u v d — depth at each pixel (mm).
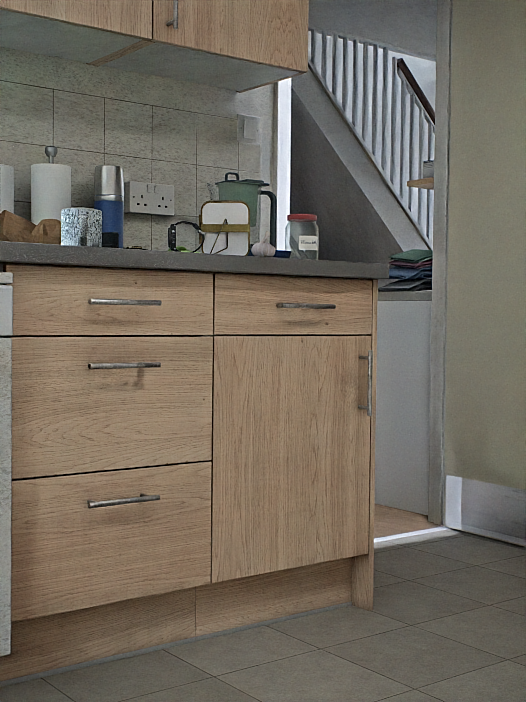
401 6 5254
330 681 2065
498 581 2870
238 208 2295
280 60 2650
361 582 2582
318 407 2433
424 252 4036
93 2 2306
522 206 3269
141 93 2759
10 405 1882
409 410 3893
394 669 2140
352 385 2500
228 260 2202
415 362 3863
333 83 5727
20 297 1946
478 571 2981
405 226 6119
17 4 2193
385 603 2634
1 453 1874
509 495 3327
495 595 2724
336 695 1989
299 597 2502
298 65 2688
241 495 2297
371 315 2532
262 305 2315
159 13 2416
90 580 2063
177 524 2191
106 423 2073
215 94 2911
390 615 2529
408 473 3902
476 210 3436
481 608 2600
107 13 2329
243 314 2282
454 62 3514
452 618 2510
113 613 2174
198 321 2206
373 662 2182
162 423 2158
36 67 2566
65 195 2458
